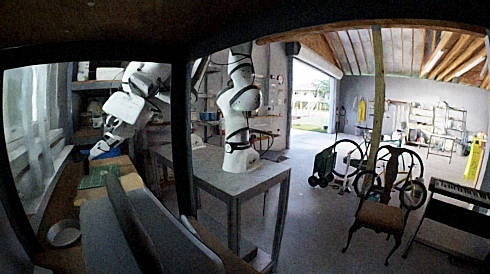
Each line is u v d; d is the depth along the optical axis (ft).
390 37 13.854
